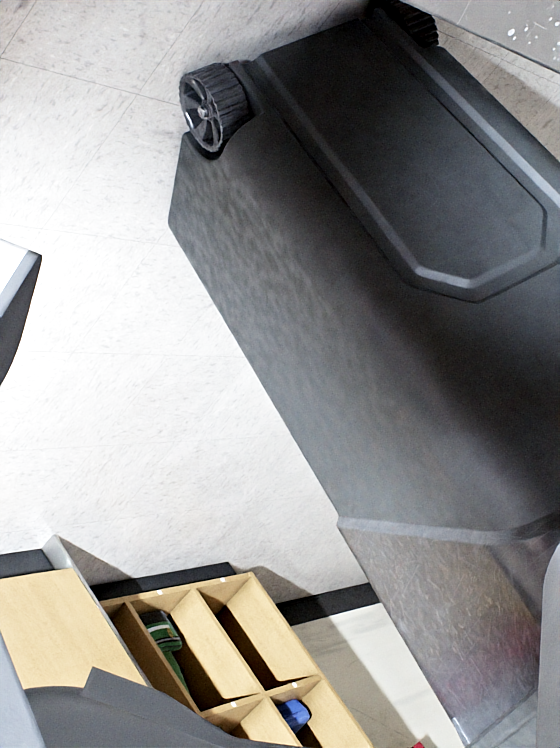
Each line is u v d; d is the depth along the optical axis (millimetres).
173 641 3834
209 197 2323
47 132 2161
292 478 4017
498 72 2873
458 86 2279
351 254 2055
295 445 3828
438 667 2195
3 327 168
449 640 2119
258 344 2380
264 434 3634
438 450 1948
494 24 894
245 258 2286
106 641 3167
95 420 3006
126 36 2097
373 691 4903
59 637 3075
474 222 2122
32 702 126
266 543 4330
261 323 2332
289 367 2298
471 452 1913
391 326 2002
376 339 2010
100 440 3095
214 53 2258
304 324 2179
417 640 2228
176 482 3534
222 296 2442
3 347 174
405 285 2034
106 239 2489
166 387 3086
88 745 124
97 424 3026
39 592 3143
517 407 1945
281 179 2126
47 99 2102
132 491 3414
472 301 2049
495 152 2223
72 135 2204
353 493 2263
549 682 175
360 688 4864
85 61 2086
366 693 4866
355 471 2222
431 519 2044
